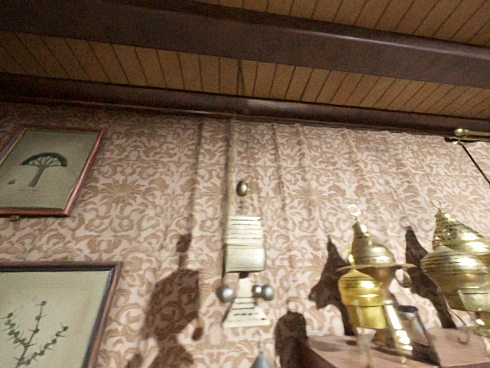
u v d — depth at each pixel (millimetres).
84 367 524
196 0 718
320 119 1158
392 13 770
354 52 785
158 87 1027
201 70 953
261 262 423
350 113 1181
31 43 828
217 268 708
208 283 684
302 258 770
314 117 1157
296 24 731
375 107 1187
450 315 736
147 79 986
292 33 719
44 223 705
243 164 958
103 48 853
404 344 503
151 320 613
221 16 682
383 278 584
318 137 1122
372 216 898
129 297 631
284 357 611
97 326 565
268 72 971
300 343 598
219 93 1068
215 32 709
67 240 692
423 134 1258
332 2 734
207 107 1075
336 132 1164
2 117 909
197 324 623
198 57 899
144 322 608
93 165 849
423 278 793
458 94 1119
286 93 1084
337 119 1176
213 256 730
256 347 614
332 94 1096
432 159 1158
